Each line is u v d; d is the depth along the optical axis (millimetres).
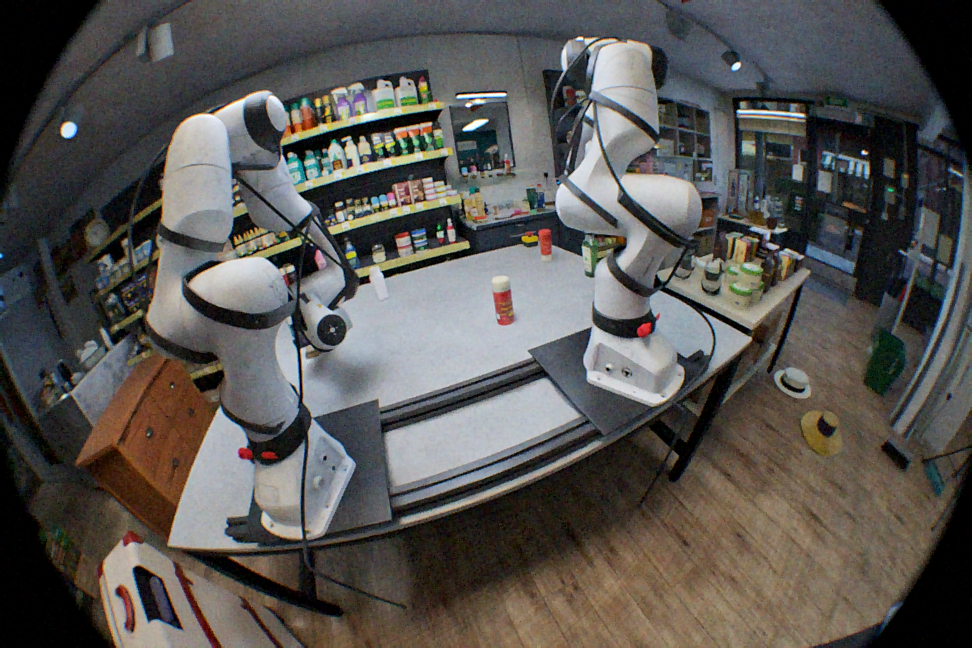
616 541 834
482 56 1680
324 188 1668
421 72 1533
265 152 370
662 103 2182
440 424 569
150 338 217
